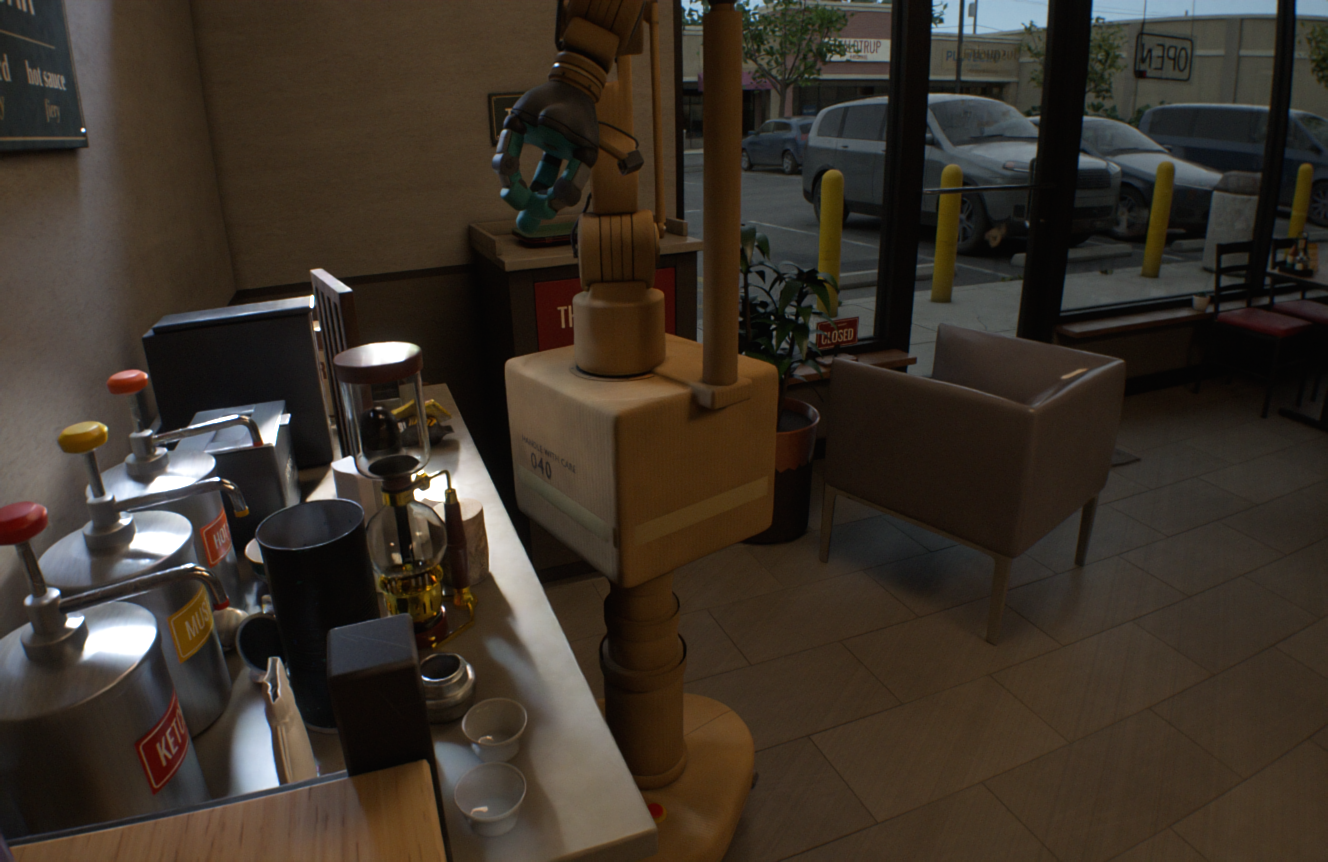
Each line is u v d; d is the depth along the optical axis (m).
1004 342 2.630
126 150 1.393
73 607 0.550
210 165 2.357
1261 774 1.689
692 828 1.426
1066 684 2.080
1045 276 3.755
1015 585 2.547
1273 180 4.086
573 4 0.778
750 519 1.292
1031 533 2.150
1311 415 3.739
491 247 2.390
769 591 2.611
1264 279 4.284
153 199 1.569
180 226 1.811
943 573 2.647
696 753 1.601
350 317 1.044
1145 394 4.148
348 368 0.748
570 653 0.855
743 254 2.549
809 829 1.717
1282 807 1.586
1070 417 2.121
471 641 0.885
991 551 2.205
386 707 0.208
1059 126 3.499
